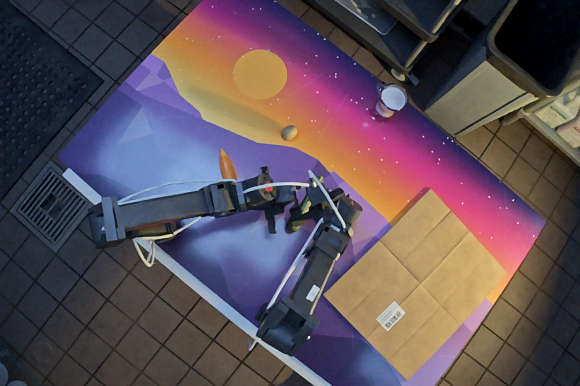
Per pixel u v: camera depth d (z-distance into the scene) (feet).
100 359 6.260
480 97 5.573
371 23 6.591
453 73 6.226
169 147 4.396
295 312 2.887
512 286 6.758
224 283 4.248
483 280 4.379
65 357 6.229
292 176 4.426
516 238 4.474
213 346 6.388
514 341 6.639
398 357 4.228
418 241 4.396
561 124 6.319
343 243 3.395
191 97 4.477
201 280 4.239
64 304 6.341
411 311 4.297
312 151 4.471
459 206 4.483
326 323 4.250
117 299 6.401
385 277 4.329
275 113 4.503
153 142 4.393
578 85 5.178
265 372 6.379
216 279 4.249
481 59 4.924
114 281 6.435
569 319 6.738
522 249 4.461
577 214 6.991
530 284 6.779
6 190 6.473
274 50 4.596
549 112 6.100
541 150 7.106
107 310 6.369
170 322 6.399
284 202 3.550
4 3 6.888
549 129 6.391
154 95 4.459
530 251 6.853
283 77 4.561
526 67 6.026
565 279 6.826
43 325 6.284
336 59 4.622
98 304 6.373
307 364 4.186
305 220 3.983
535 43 6.120
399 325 4.272
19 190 6.532
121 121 4.404
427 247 4.392
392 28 6.608
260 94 4.522
